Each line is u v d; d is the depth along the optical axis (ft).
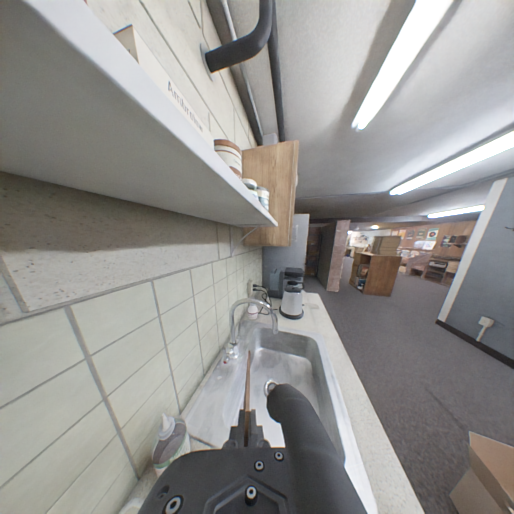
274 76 1.610
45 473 0.532
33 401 0.495
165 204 0.791
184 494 0.188
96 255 0.630
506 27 1.335
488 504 1.662
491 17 1.276
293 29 1.359
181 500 0.181
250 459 0.237
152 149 0.300
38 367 0.500
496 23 1.311
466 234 11.349
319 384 1.731
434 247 13.807
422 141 2.887
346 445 1.048
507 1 1.190
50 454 0.540
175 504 0.176
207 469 0.219
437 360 4.373
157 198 0.672
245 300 1.543
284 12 1.257
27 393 0.484
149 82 0.209
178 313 1.131
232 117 1.799
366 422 1.185
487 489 1.673
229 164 0.908
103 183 0.491
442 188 5.394
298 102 2.085
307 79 1.783
